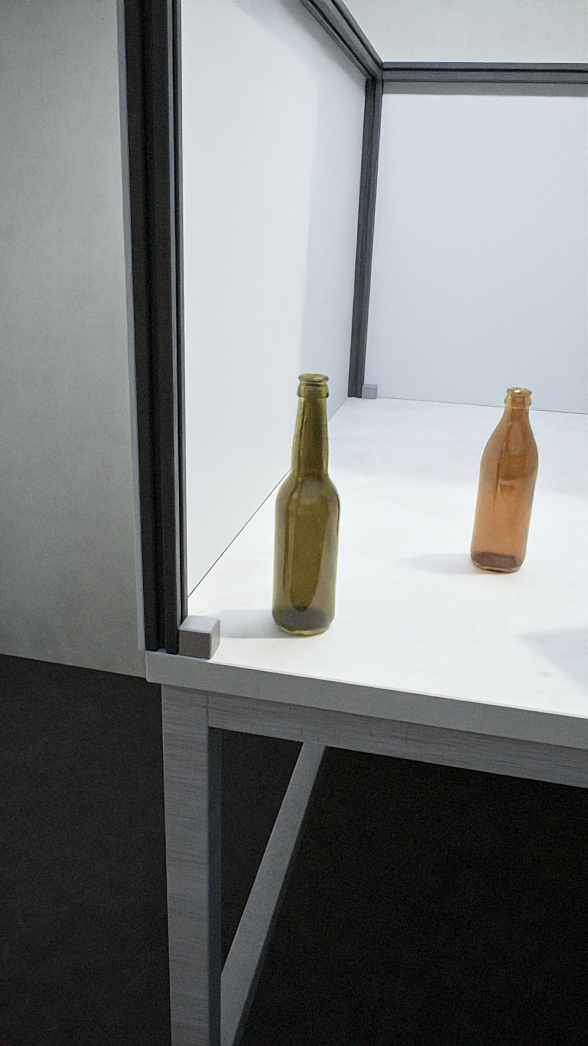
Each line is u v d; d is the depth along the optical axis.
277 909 1.228
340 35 1.179
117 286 1.865
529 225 1.560
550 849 1.665
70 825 1.679
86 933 1.430
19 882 1.532
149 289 0.600
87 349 1.935
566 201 1.532
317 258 1.251
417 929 1.465
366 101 1.521
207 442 0.815
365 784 1.836
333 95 1.234
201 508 0.819
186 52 0.648
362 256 1.624
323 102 1.170
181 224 0.598
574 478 1.233
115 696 2.130
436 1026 1.288
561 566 0.914
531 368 1.649
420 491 1.147
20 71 1.751
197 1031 0.873
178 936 0.830
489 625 0.774
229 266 0.821
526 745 0.668
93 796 1.765
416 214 1.597
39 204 1.842
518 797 1.813
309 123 1.098
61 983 1.335
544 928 1.476
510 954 1.421
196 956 0.834
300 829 1.372
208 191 0.735
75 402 1.990
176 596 0.681
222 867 1.587
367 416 1.565
